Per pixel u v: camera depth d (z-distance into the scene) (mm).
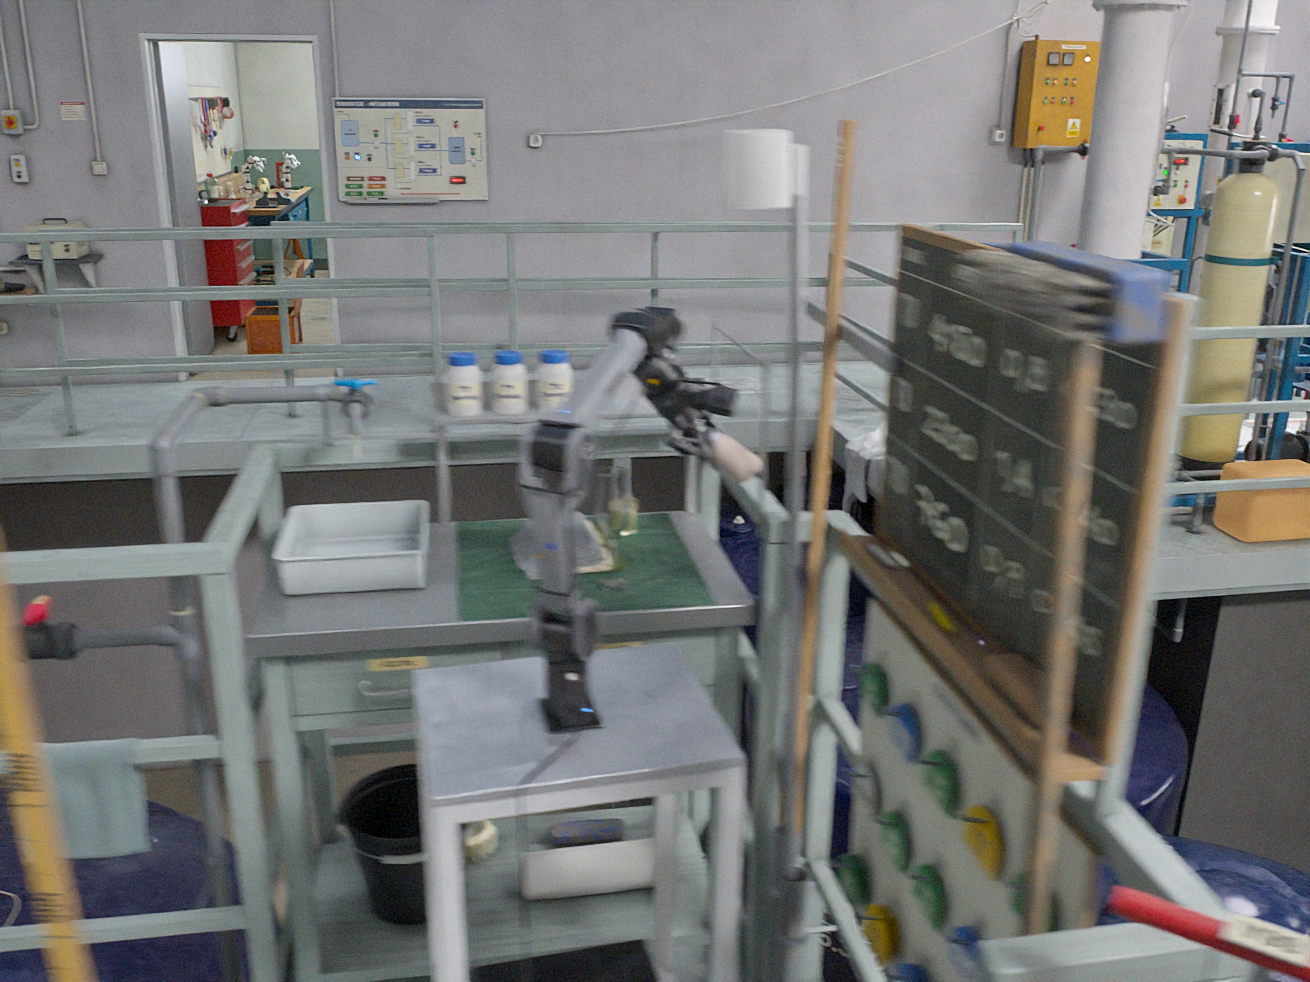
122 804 1892
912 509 1536
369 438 6183
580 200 7374
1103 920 3388
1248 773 5253
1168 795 4478
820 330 7926
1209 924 849
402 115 7009
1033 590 1220
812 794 2119
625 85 7200
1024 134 7517
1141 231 4720
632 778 1571
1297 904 3254
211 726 8066
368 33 6853
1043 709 970
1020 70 7526
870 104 7500
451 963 1590
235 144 11034
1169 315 966
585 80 7150
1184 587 4693
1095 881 1139
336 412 6622
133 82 6716
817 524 1880
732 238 7621
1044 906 1034
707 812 2748
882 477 1643
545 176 7290
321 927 2274
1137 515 1026
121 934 1970
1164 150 4897
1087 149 4825
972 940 1379
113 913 2678
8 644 799
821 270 7794
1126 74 4503
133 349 7186
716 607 2019
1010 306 927
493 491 7884
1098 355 1076
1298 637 5057
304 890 2083
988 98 7621
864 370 7792
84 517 7459
